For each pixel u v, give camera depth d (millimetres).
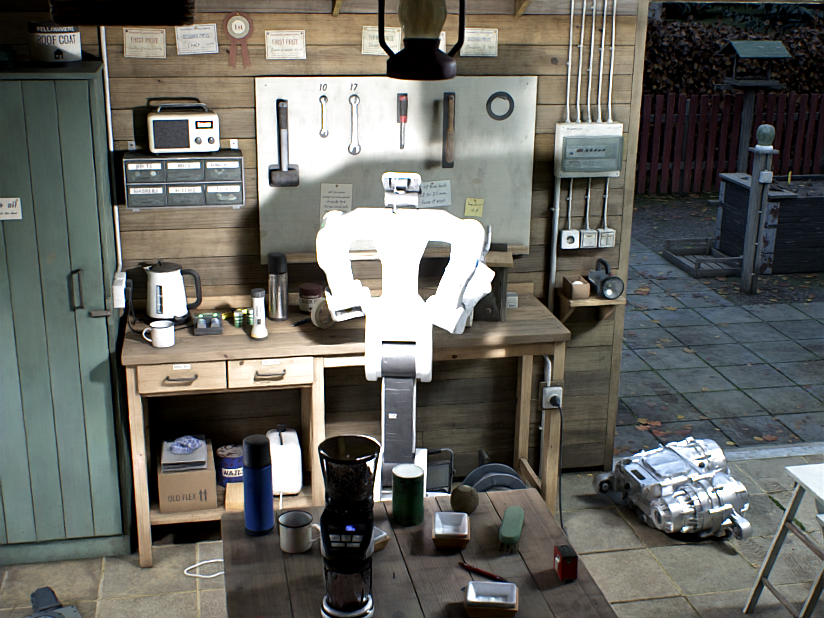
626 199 4732
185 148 4182
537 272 4754
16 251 3889
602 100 4572
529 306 4599
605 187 4695
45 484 4181
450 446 4933
